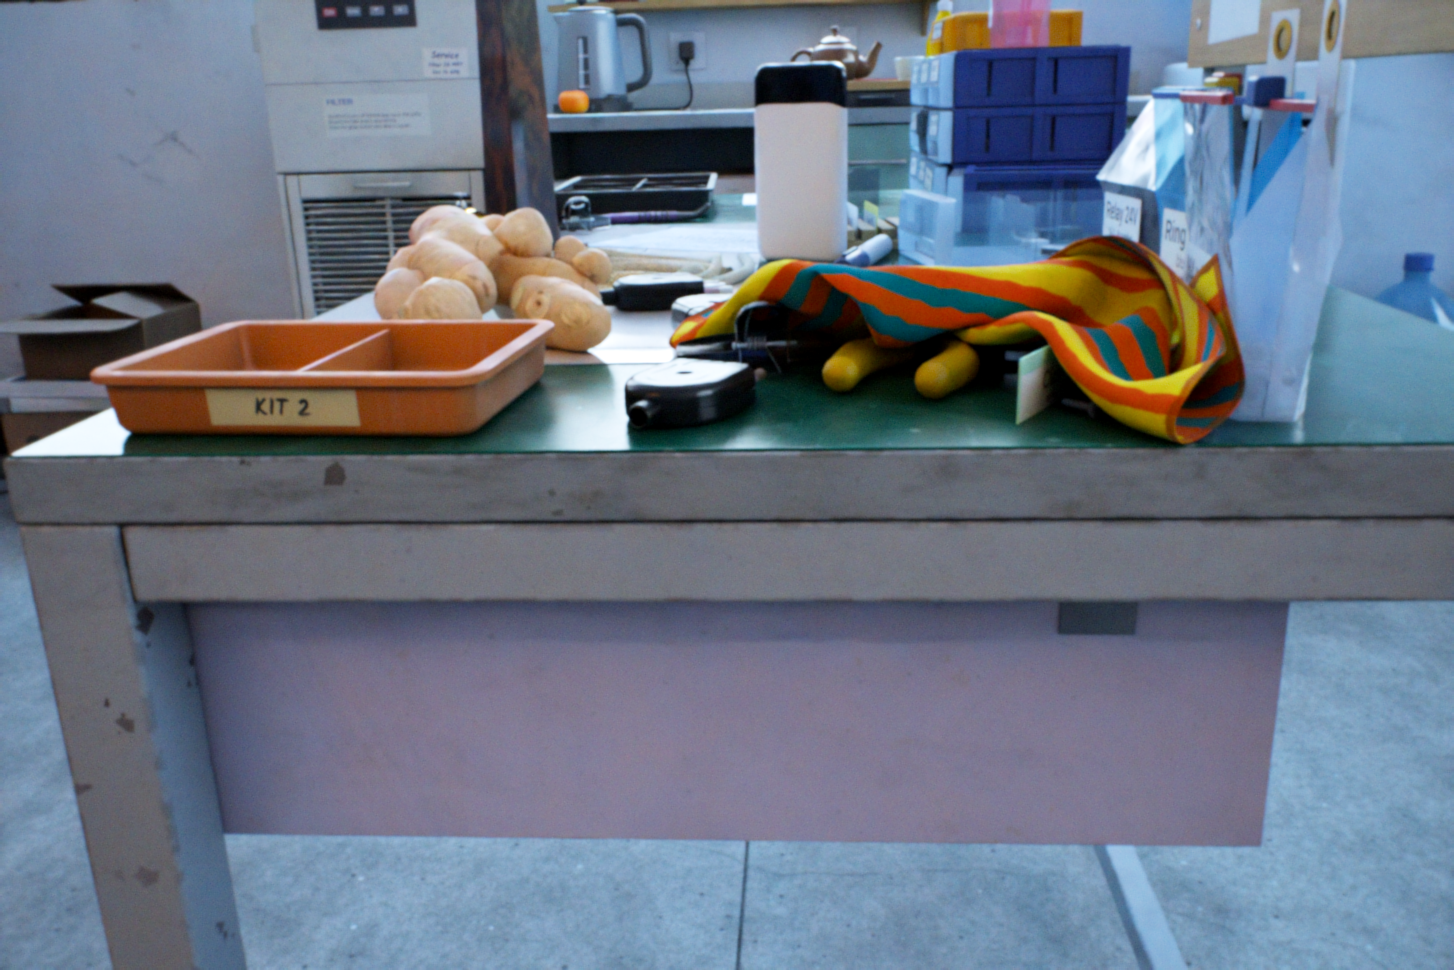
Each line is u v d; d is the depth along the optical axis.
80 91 3.088
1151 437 0.442
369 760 0.538
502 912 1.412
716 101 2.988
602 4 2.835
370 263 2.858
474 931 1.381
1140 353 0.494
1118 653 0.501
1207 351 0.462
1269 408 0.457
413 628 0.518
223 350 0.560
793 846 1.520
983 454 0.436
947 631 0.503
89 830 0.508
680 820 0.538
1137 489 0.437
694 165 3.017
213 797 0.540
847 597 0.457
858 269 0.519
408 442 0.464
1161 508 0.438
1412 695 1.846
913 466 0.439
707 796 0.533
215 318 3.244
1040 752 0.517
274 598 0.472
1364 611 2.141
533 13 0.930
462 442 0.462
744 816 0.535
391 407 0.464
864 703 0.515
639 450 0.446
